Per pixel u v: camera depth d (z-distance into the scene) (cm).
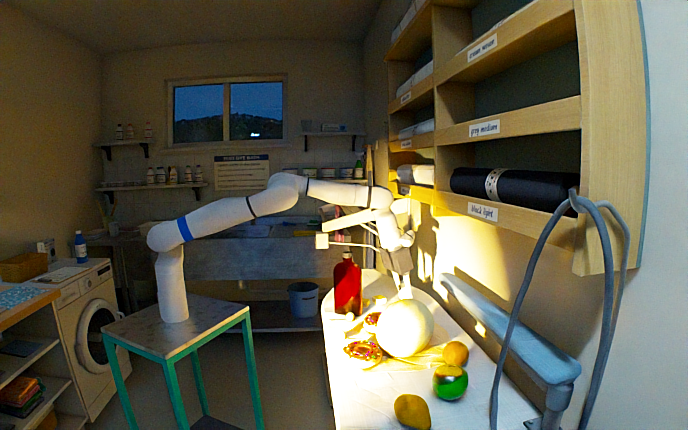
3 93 141.3
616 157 39.5
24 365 105.1
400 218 186.7
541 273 69.2
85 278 163.2
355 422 60.8
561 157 59.9
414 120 149.4
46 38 172.1
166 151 269.9
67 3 151.2
